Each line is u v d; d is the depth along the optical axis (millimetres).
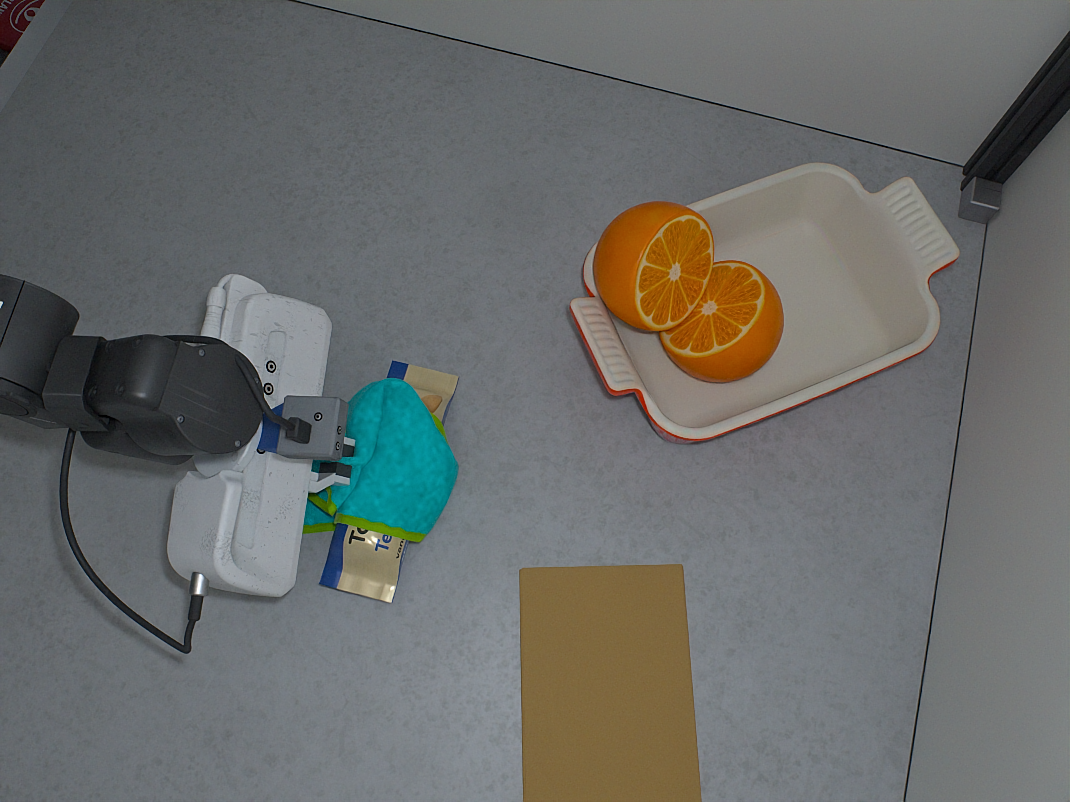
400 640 651
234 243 771
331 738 627
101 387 418
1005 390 644
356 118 819
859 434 709
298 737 627
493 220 780
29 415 430
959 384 725
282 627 654
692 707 630
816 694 638
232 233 775
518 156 804
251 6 867
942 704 599
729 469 699
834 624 656
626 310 633
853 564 672
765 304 640
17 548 675
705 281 672
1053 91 658
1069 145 652
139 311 747
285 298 565
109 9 866
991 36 664
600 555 674
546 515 685
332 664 645
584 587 660
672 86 823
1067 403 548
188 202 786
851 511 687
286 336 565
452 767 620
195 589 509
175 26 858
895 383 725
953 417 715
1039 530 537
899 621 657
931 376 728
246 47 849
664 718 627
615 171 798
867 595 664
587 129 815
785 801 613
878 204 693
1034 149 719
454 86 832
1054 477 538
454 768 620
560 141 810
